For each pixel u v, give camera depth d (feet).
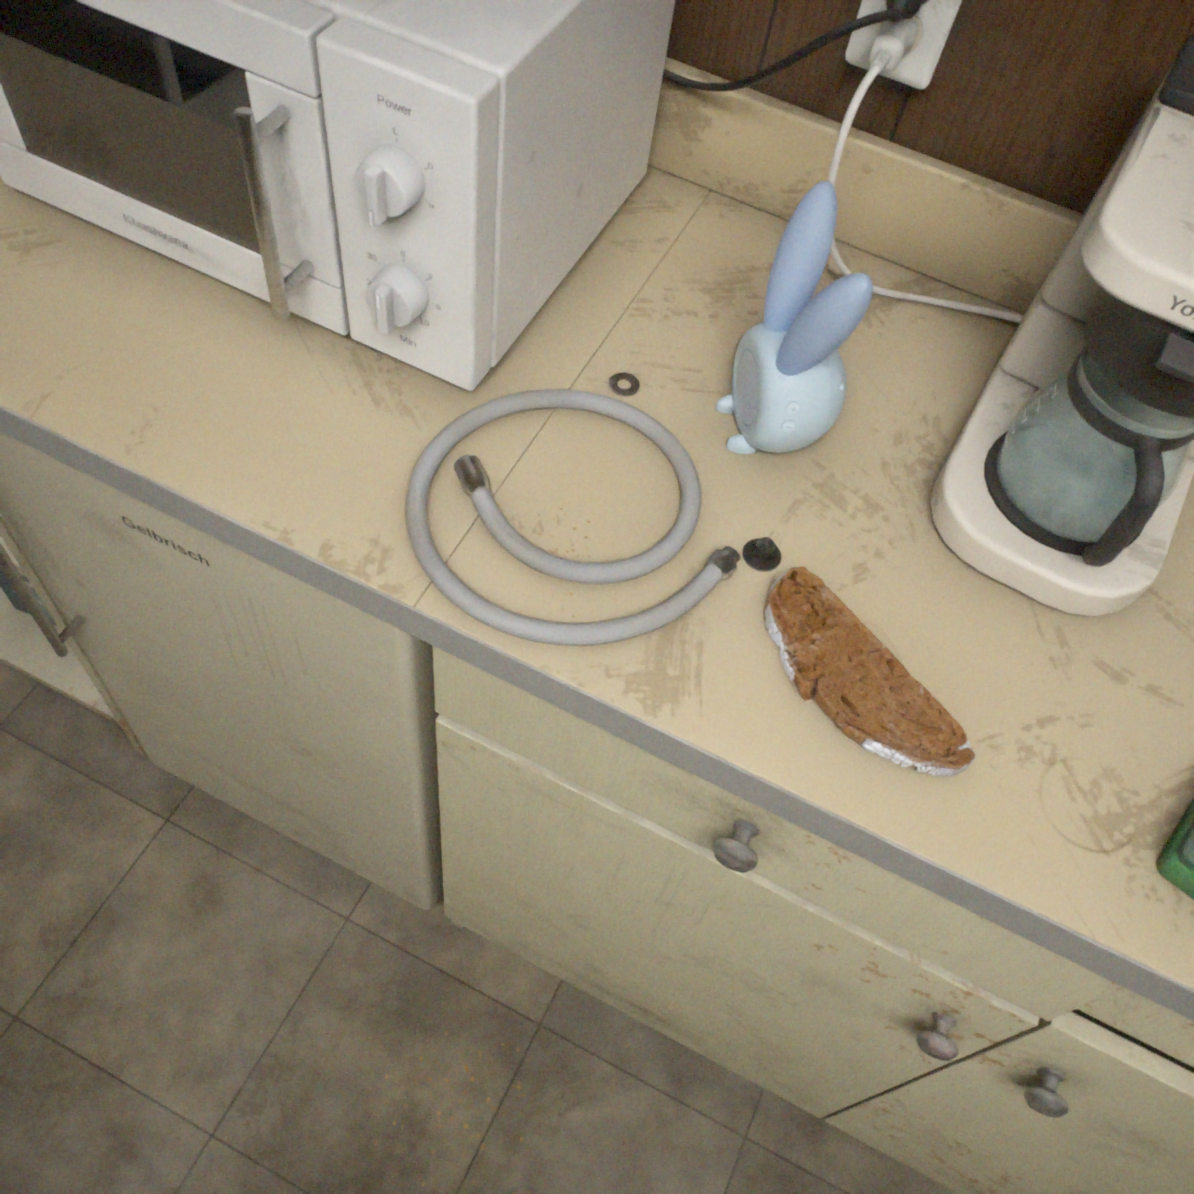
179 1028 4.565
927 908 2.471
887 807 2.240
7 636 5.043
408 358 2.682
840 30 2.446
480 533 2.508
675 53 3.069
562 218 2.712
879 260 3.194
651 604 2.451
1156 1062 2.626
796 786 2.244
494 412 2.663
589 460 2.662
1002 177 2.914
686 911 3.206
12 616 5.101
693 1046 4.359
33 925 4.727
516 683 2.424
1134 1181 3.219
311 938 4.821
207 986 4.667
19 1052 4.453
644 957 3.745
